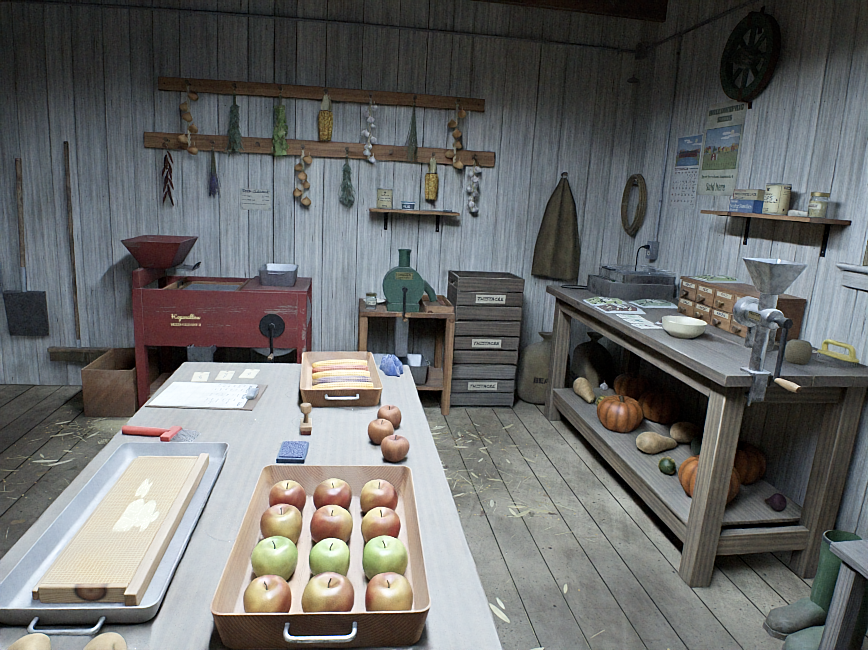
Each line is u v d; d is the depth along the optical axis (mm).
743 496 2485
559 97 4033
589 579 2250
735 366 2078
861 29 2225
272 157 3865
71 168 3706
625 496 2912
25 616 786
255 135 3820
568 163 4144
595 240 4298
